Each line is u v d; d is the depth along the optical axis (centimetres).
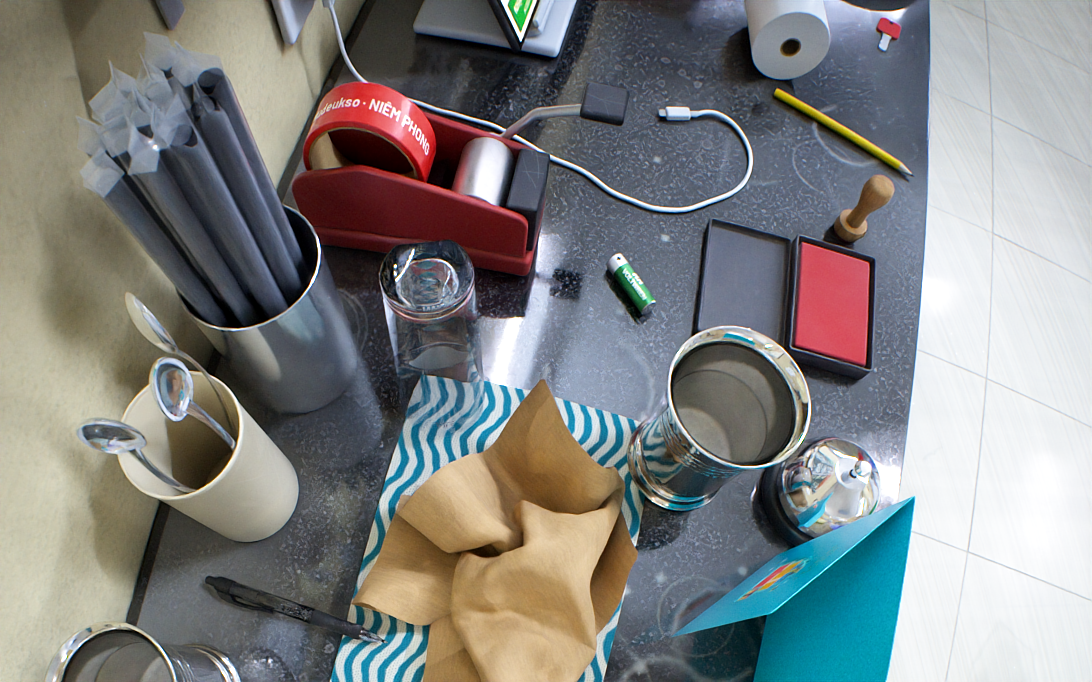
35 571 31.8
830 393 42.6
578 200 43.2
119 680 37.3
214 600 42.1
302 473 42.4
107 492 36.4
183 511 34.2
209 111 20.9
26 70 19.9
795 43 40.7
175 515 42.3
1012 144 137.7
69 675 32.4
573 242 43.1
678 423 31.5
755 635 42.0
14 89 19.8
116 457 36.2
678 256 43.0
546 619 38.3
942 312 135.3
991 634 132.2
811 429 42.5
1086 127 138.3
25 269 24.5
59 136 23.2
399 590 39.2
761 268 42.7
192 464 39.5
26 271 24.6
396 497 42.1
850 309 41.5
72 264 27.3
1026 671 131.9
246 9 31.3
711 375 36.0
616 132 43.5
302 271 33.3
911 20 44.2
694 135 43.5
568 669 37.7
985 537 133.0
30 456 29.0
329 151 37.7
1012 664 131.9
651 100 43.6
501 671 36.3
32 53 19.8
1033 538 133.1
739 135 43.5
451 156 38.5
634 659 41.9
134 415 31.7
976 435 134.1
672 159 43.4
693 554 42.2
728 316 42.5
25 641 32.4
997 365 134.8
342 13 41.9
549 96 43.6
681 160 43.4
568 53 43.8
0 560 28.9
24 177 22.4
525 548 34.4
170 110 21.2
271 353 33.9
